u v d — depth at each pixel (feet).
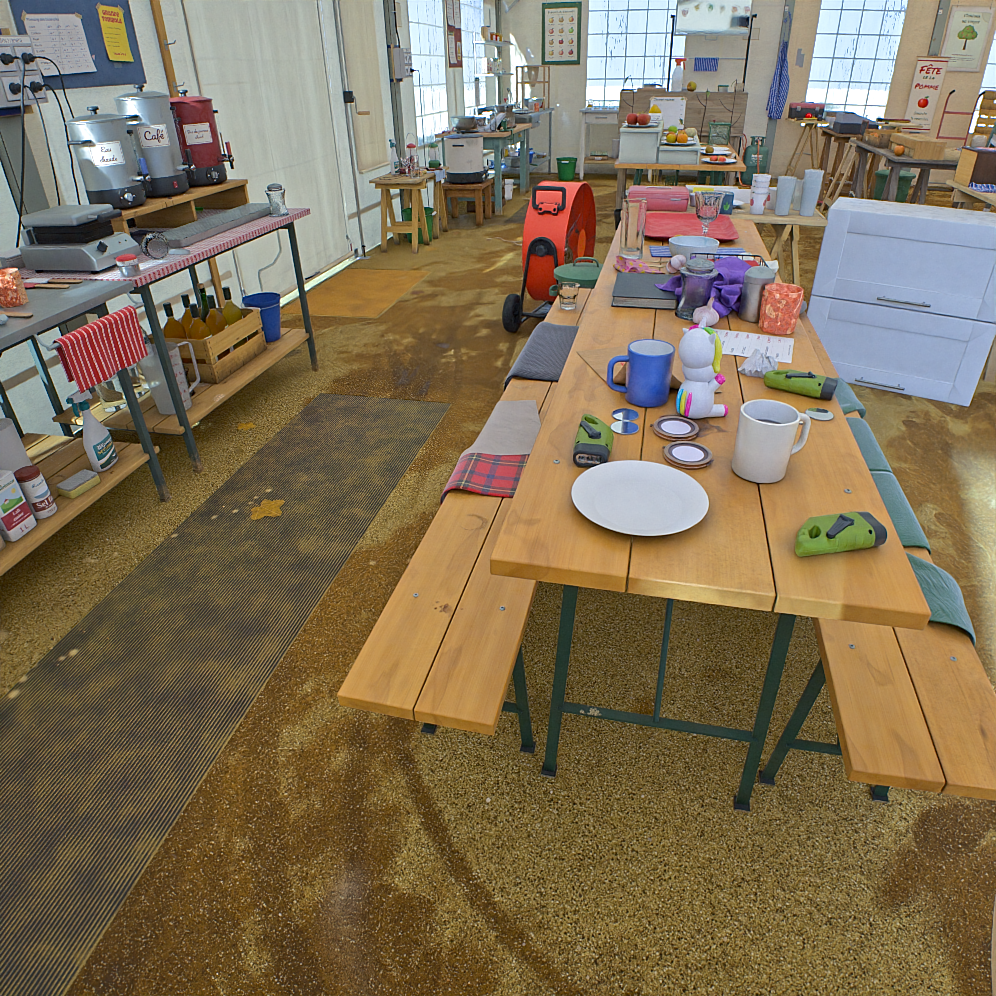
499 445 5.375
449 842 4.170
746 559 2.565
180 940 3.664
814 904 3.768
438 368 10.745
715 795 4.397
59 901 3.834
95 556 6.741
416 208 17.073
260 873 4.005
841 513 2.641
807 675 5.246
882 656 3.395
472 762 4.665
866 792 4.364
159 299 10.534
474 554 4.202
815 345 7.155
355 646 5.634
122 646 5.658
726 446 3.318
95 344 5.925
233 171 11.903
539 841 4.164
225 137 11.550
